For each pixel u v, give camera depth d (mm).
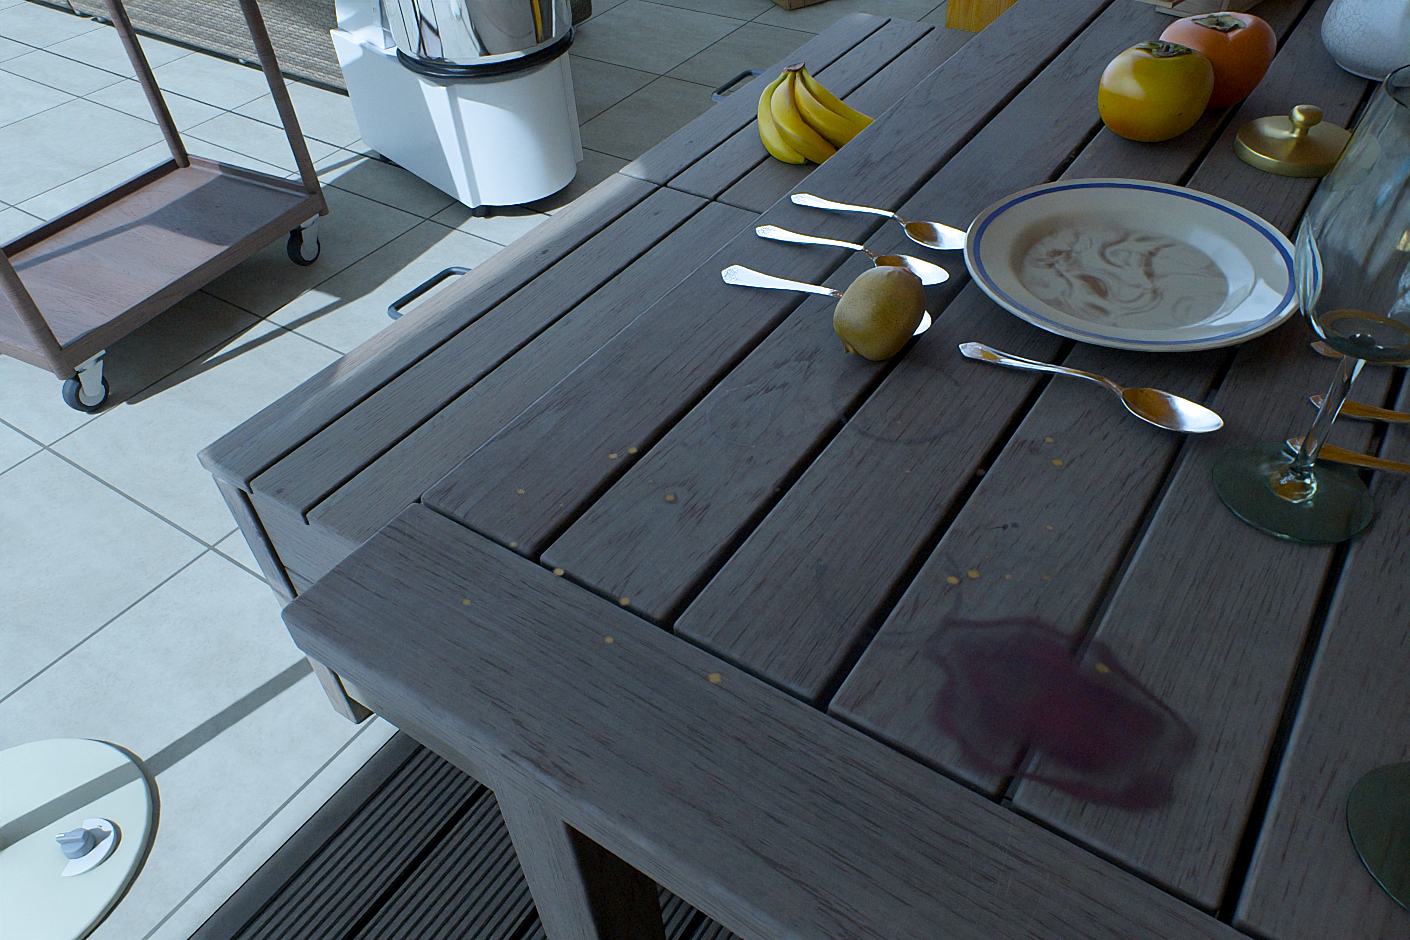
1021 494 522
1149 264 660
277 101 1968
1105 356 602
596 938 705
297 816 1240
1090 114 835
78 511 1653
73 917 1147
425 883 1172
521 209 2314
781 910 373
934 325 634
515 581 495
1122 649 450
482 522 526
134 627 1470
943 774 417
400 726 1238
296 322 2022
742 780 411
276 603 1489
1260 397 569
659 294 1218
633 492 538
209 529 1608
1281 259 631
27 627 1480
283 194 2147
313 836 1219
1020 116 839
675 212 1359
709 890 382
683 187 1409
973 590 478
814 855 387
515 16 1971
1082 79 884
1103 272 656
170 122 2194
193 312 2065
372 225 2292
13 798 1243
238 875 1189
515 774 431
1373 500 508
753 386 598
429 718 452
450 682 453
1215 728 420
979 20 1877
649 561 501
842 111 1447
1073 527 504
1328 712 423
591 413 586
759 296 665
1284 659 443
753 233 724
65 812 1227
